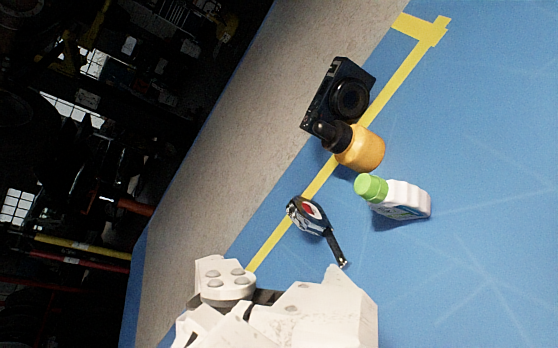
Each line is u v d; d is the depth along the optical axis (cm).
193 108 567.5
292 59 68.8
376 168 38.4
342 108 42.0
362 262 35.2
